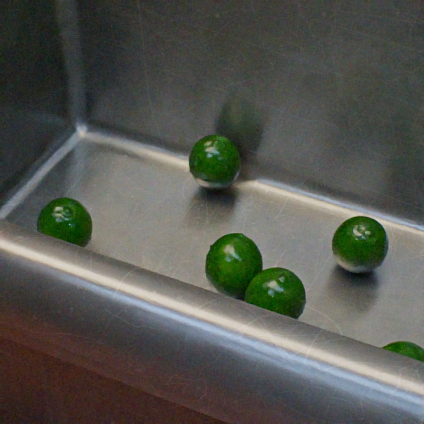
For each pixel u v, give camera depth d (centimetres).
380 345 103.4
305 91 111.5
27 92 117.2
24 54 114.4
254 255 104.3
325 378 54.6
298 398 55.3
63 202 108.5
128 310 58.3
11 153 117.9
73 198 119.5
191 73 116.7
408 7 100.2
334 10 104.0
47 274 60.0
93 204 118.7
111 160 124.6
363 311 106.8
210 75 115.7
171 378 58.5
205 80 116.5
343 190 117.2
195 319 57.1
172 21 113.6
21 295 60.8
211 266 104.5
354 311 106.8
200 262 111.9
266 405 56.4
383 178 113.8
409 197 113.8
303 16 106.0
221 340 56.5
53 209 108.0
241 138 119.2
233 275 103.5
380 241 106.5
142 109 123.2
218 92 116.7
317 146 115.2
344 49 106.2
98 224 116.3
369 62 105.8
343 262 107.8
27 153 121.1
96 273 59.4
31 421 83.3
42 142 123.5
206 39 113.0
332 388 54.5
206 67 115.3
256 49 111.0
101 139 127.2
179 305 57.6
